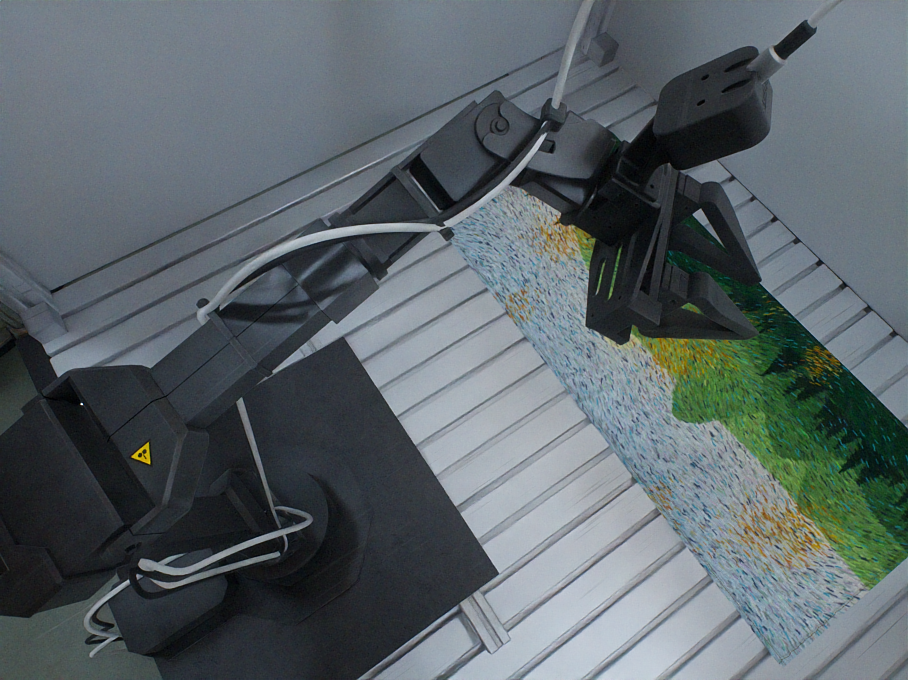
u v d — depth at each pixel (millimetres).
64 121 700
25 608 301
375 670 725
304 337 341
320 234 285
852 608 764
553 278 935
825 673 734
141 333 872
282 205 969
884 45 742
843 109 820
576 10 1073
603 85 1100
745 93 270
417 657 721
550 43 1106
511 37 1030
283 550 546
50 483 317
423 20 887
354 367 825
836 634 751
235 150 879
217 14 702
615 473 819
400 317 899
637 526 804
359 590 714
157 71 716
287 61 808
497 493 801
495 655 726
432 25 905
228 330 330
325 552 682
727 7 886
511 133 328
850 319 941
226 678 674
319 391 810
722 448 838
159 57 704
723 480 820
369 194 329
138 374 329
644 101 1089
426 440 838
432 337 888
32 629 1353
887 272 886
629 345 894
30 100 661
